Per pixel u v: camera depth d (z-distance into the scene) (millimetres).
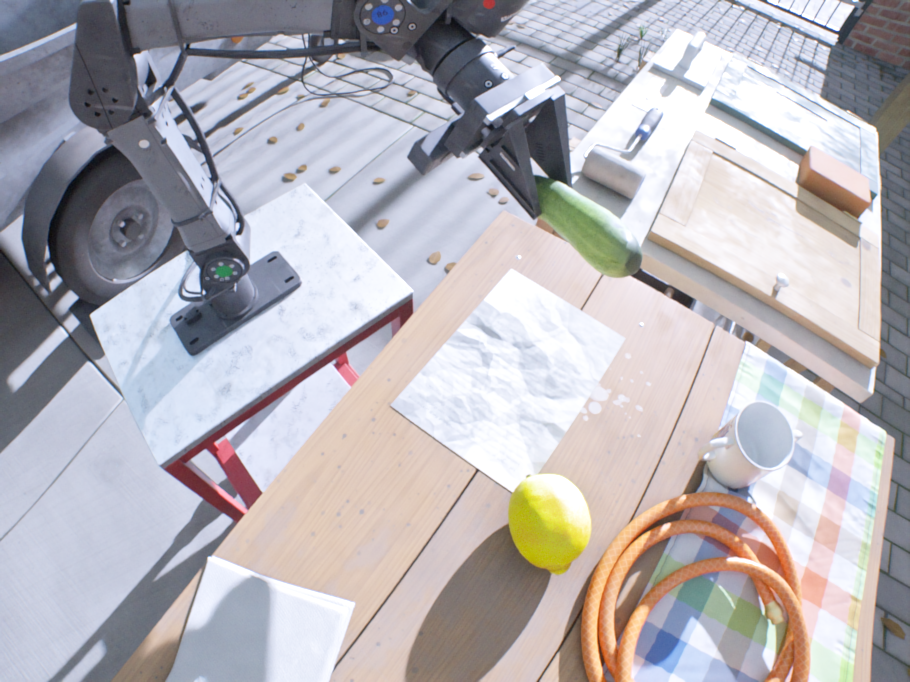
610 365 605
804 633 405
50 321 1546
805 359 724
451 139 457
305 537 483
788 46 3173
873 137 1071
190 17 341
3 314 1547
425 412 562
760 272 764
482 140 469
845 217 869
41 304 1582
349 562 473
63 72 1089
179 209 507
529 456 541
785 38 3254
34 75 1030
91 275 1337
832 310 737
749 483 501
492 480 526
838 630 432
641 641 435
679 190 852
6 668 988
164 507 1257
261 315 691
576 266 683
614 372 600
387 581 465
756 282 751
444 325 623
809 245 816
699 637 435
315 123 2144
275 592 445
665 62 1131
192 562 1186
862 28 3225
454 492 517
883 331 1716
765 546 486
